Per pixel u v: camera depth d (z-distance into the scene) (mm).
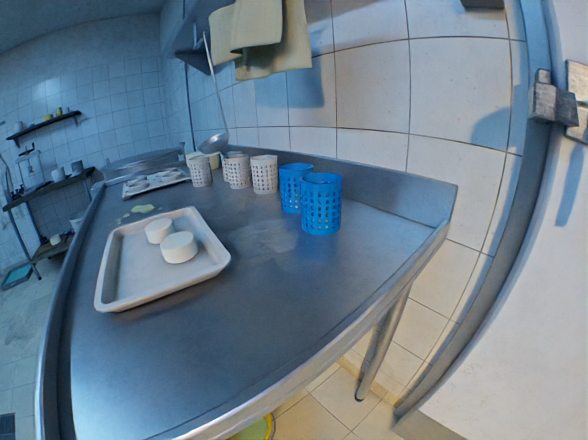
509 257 287
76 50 1300
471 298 384
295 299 276
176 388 162
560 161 149
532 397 184
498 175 292
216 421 119
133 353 190
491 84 247
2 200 1128
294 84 613
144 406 137
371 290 280
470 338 375
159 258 362
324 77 523
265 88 725
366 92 451
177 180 830
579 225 138
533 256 206
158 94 2160
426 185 400
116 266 335
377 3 331
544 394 161
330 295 279
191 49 862
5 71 719
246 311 260
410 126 402
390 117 430
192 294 286
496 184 299
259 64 445
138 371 170
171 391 158
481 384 292
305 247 386
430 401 414
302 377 170
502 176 286
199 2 453
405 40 332
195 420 116
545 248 188
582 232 134
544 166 205
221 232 448
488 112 271
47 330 156
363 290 282
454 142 342
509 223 278
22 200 1091
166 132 2388
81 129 1700
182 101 1596
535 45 142
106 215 580
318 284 300
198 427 111
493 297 323
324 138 599
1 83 739
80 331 199
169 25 1497
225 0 474
